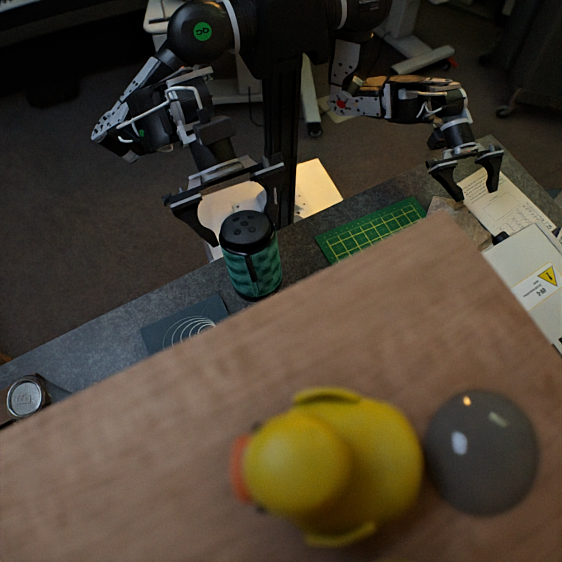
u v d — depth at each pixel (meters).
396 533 0.204
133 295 1.751
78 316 1.708
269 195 0.613
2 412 0.676
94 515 0.207
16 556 0.195
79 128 2.186
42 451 0.222
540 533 0.200
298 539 0.204
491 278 0.269
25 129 2.199
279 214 1.238
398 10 2.142
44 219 1.924
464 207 0.863
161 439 0.227
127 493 0.213
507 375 0.241
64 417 0.231
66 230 1.895
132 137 0.646
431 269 0.272
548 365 0.242
